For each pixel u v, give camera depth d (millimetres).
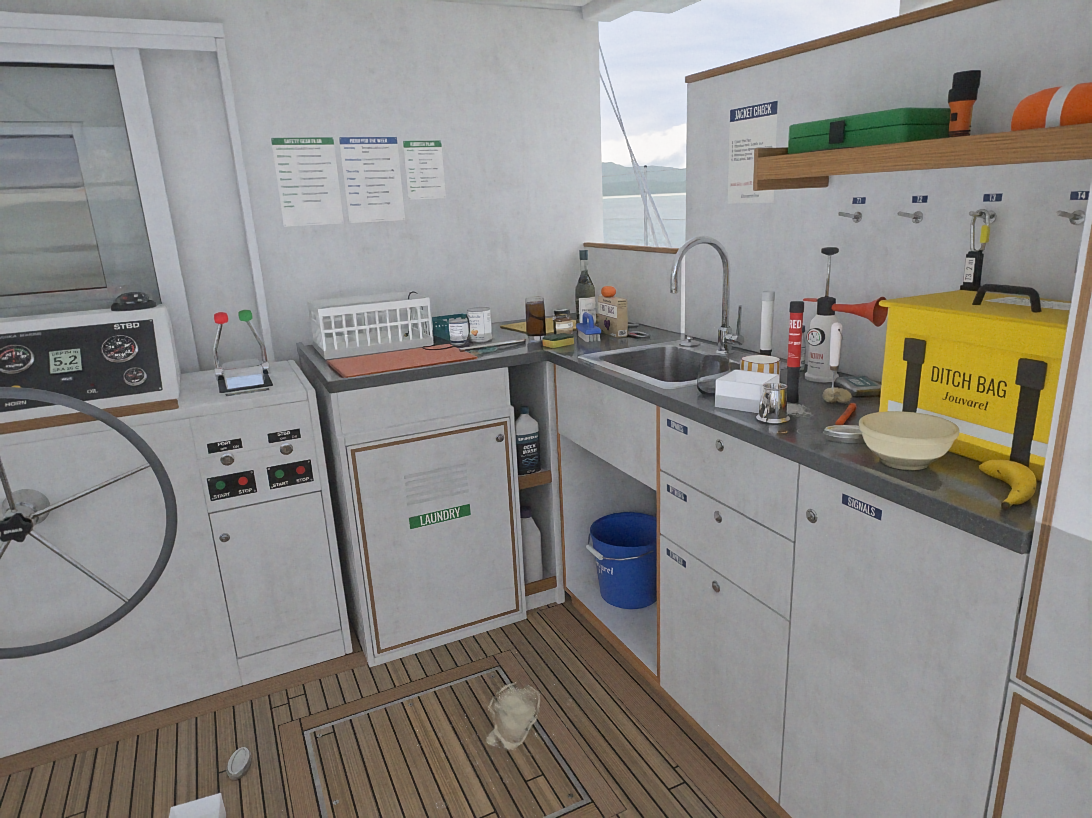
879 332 1777
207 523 2038
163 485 1826
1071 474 921
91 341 2054
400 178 2660
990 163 1229
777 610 1493
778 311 2081
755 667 1594
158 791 1810
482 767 1838
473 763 1852
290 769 1861
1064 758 991
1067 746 985
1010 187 1437
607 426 2034
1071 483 923
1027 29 1362
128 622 2008
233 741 1969
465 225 2814
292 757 1902
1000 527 1007
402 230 2711
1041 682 1003
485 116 2746
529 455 2389
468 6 2623
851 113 1746
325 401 2156
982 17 1432
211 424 1980
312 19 2412
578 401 2176
